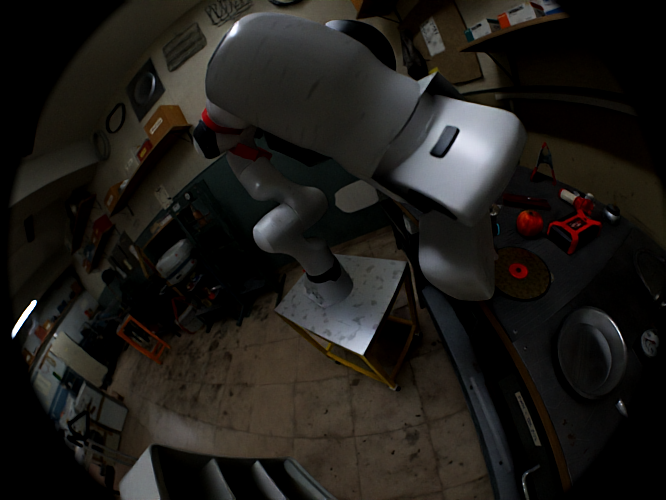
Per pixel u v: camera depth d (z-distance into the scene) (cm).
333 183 171.4
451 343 75.1
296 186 49.4
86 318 210.9
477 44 25.4
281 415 93.5
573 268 19.1
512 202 38.6
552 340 15.1
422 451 53.7
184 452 27.2
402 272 64.6
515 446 25.4
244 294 195.3
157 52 57.4
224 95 7.1
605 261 13.8
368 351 49.2
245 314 189.9
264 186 45.4
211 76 5.9
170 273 139.6
